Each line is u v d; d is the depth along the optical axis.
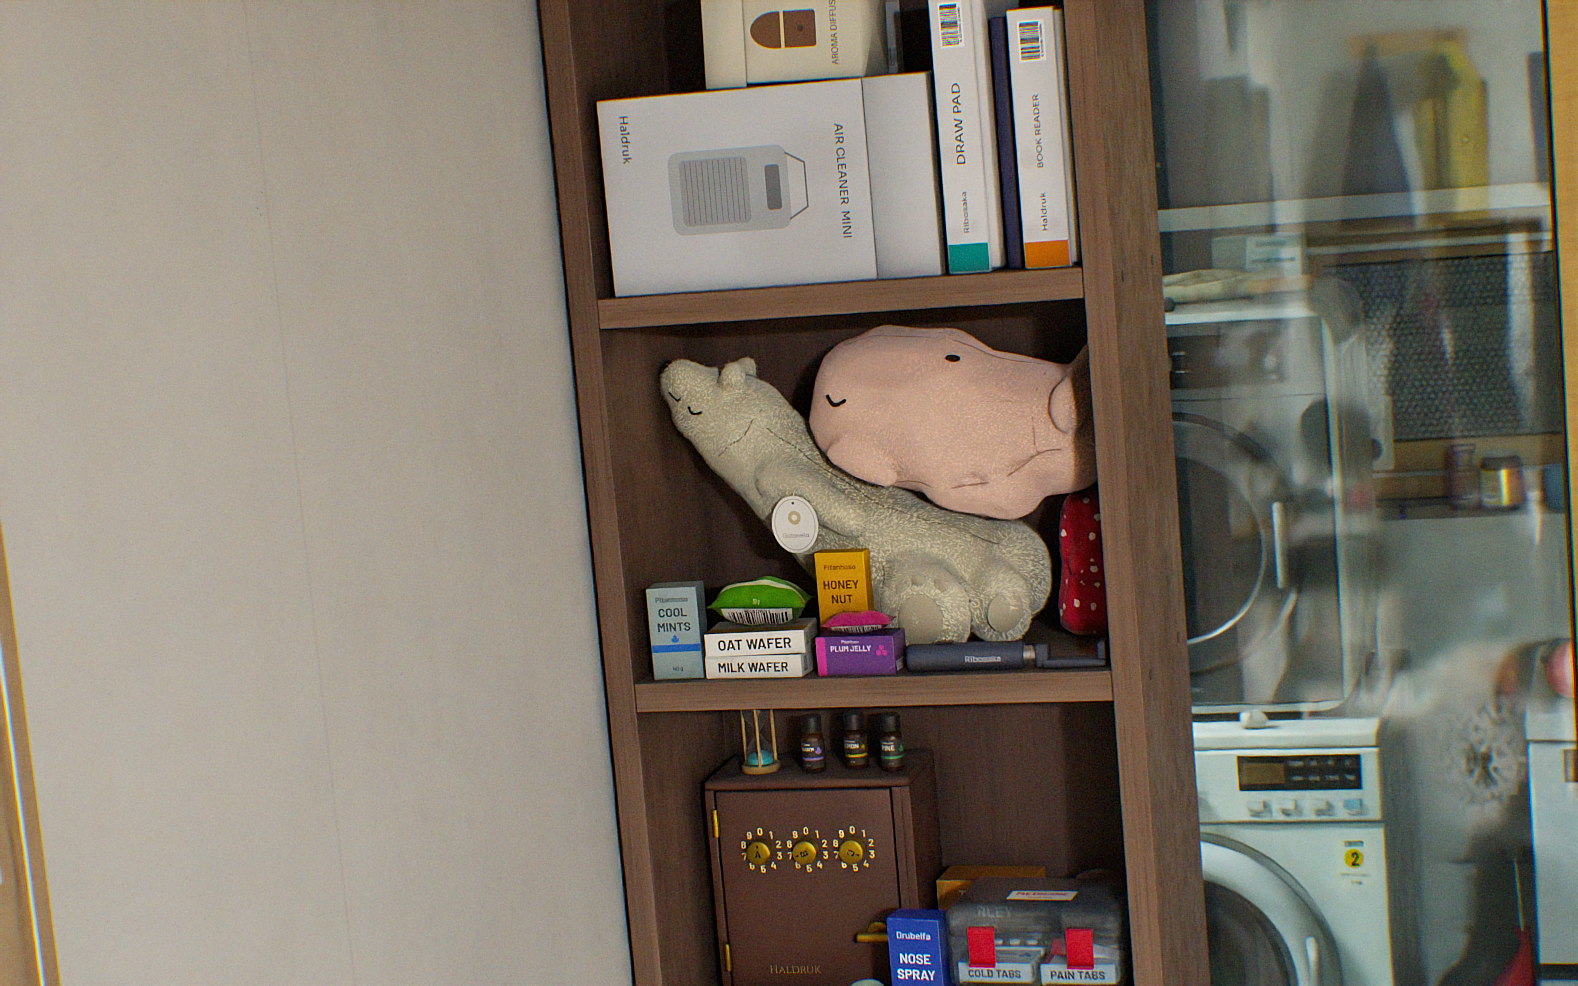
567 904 3.024
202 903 2.289
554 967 2.983
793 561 3.332
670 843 3.198
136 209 2.234
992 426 3.044
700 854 3.292
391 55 2.692
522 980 2.901
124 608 2.193
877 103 2.949
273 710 2.416
